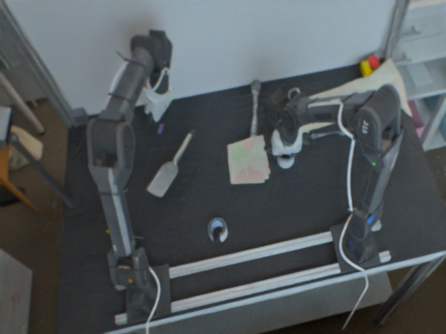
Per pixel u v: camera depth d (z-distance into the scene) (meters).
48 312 1.824
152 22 1.028
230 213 1.088
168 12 1.016
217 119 1.221
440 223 1.069
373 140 0.653
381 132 0.702
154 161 1.161
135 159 1.164
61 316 0.977
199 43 1.111
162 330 1.542
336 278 1.016
